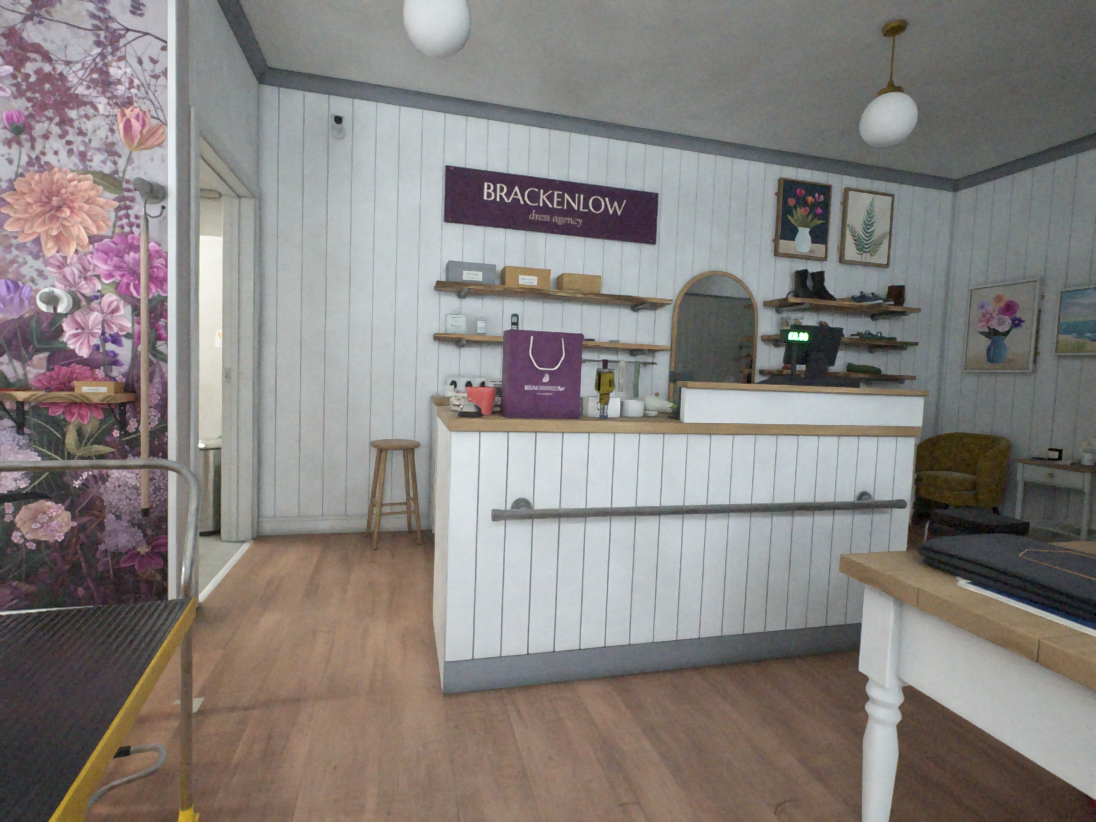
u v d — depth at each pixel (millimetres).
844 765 1603
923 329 4745
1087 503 3459
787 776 1549
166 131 2140
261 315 3441
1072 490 3861
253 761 1526
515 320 3759
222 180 2957
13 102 2014
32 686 748
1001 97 3325
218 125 2649
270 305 3450
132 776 1197
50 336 2090
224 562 3020
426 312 3691
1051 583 772
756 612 2170
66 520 2142
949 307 4757
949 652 845
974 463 4427
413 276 3655
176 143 2157
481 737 1663
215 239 4642
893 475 2295
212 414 4724
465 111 3655
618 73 3227
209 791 1413
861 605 2298
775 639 2199
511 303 3832
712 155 4140
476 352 3793
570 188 3860
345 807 1379
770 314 4356
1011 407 4257
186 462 2345
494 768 1535
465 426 1817
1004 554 882
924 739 1736
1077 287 3828
